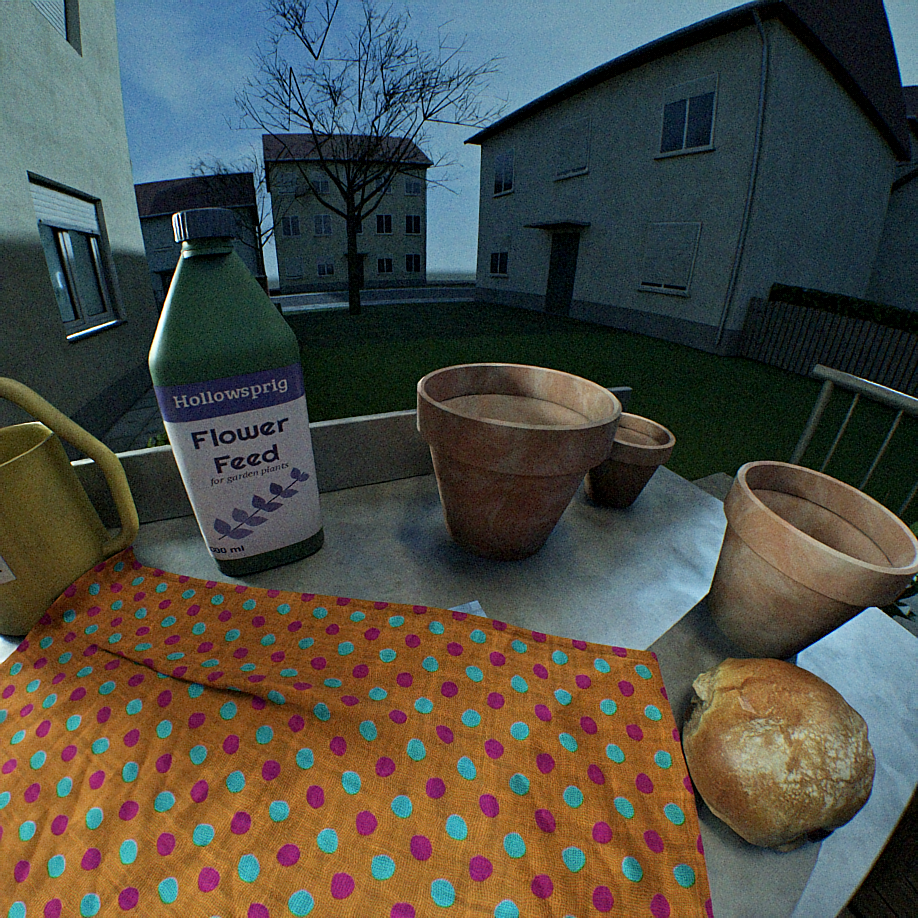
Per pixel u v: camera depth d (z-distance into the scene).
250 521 0.264
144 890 0.106
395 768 0.161
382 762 0.163
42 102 1.817
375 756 0.166
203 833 0.131
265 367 0.220
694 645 0.209
